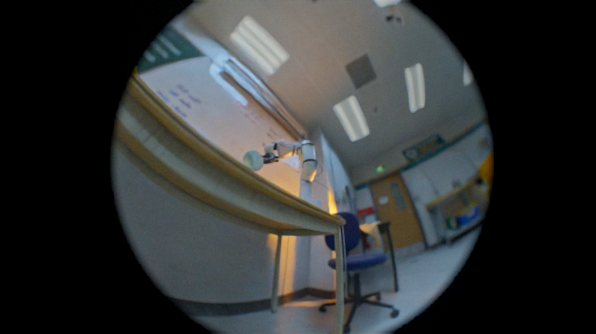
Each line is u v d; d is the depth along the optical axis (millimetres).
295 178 1416
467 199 755
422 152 2071
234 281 401
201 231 429
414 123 2082
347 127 2474
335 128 2525
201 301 182
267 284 536
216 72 884
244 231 654
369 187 2763
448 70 775
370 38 1026
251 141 1050
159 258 162
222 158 198
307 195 576
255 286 469
